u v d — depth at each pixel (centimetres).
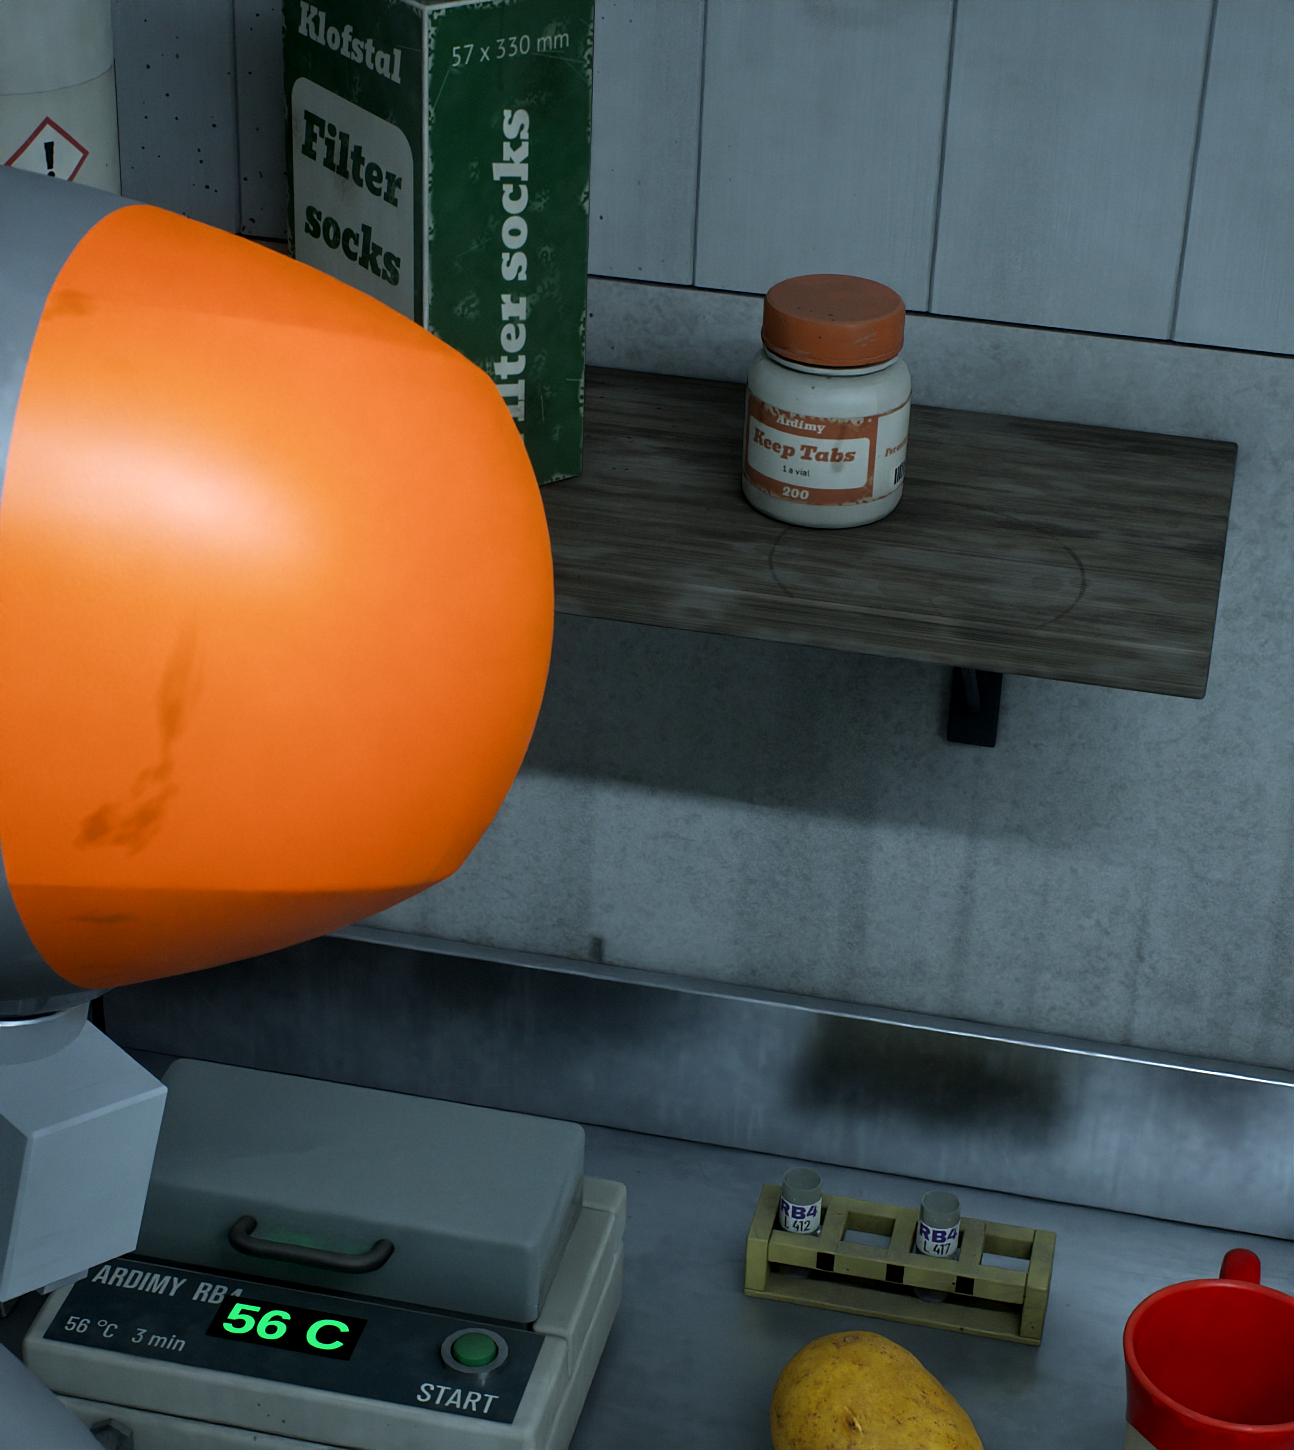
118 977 46.5
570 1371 126.1
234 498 42.7
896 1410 122.7
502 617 46.1
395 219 112.5
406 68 109.0
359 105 112.5
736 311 128.5
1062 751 135.1
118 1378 123.1
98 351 42.6
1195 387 125.5
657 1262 140.6
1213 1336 125.9
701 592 112.6
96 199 45.7
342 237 116.3
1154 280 123.7
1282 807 134.0
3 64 110.0
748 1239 137.1
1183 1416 118.3
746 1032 144.7
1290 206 121.0
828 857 140.6
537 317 115.8
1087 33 119.5
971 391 127.8
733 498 119.4
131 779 42.7
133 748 42.5
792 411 114.8
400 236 112.6
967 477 121.9
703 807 140.8
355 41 111.5
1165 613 111.9
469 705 45.7
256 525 42.8
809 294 115.6
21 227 43.9
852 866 140.5
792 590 112.5
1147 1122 142.0
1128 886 137.7
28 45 110.0
